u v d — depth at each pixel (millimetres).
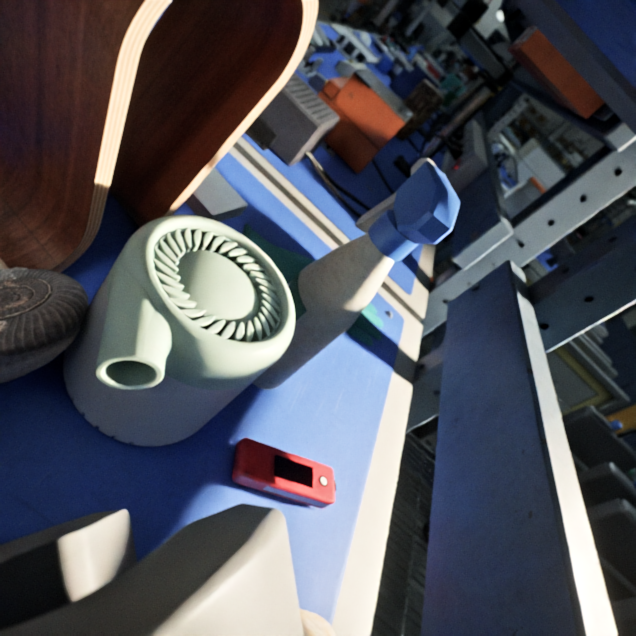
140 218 368
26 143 284
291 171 703
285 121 666
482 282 532
